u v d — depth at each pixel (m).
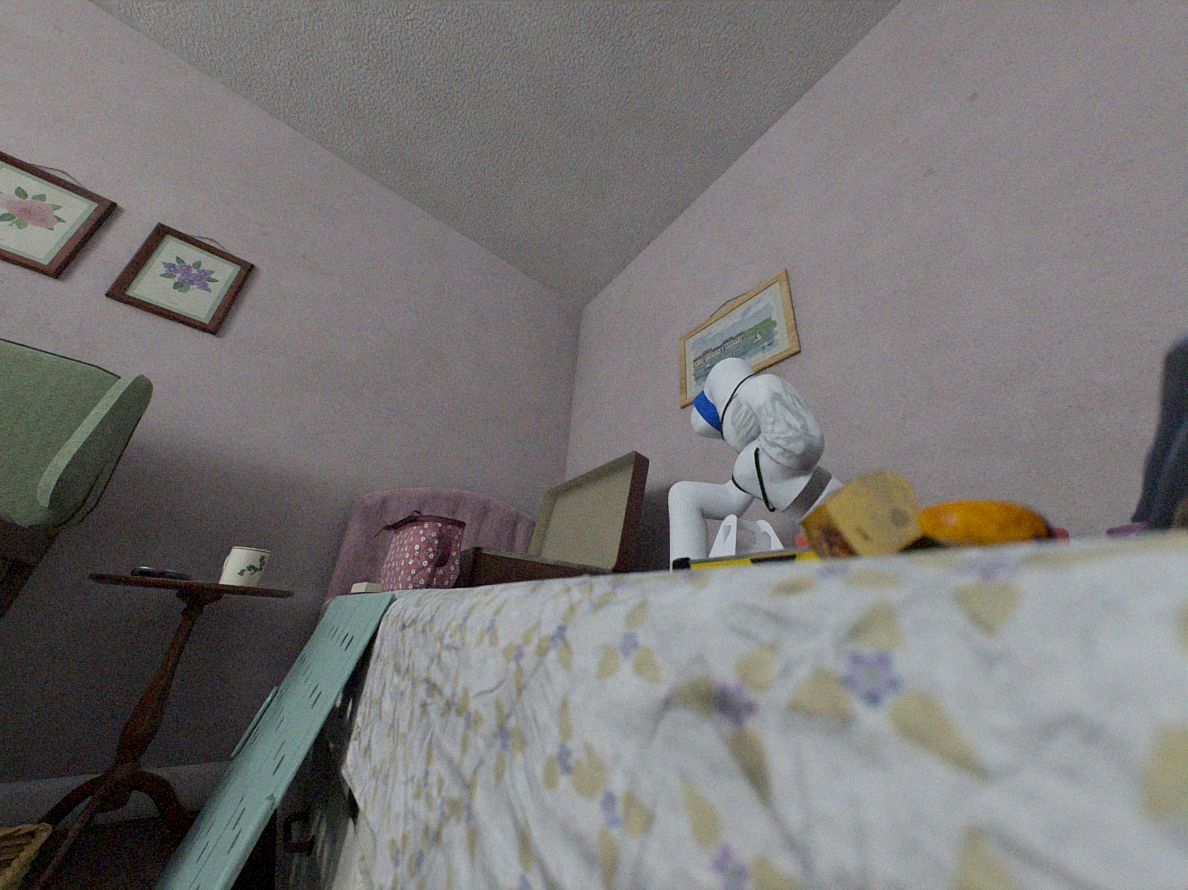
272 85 1.561
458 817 0.208
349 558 1.336
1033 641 0.072
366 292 1.701
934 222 0.967
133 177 1.317
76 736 0.954
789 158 1.433
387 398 1.633
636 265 2.135
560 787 0.156
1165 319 0.638
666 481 1.461
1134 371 0.648
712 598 0.136
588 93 1.510
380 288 1.745
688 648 0.127
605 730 0.142
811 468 0.482
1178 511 0.164
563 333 2.386
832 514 0.157
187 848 0.666
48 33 1.284
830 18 1.283
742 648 0.113
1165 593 0.067
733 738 0.104
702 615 0.131
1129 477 0.621
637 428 1.701
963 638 0.079
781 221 1.375
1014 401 0.755
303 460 1.393
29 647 0.948
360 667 0.521
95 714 0.979
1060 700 0.066
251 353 1.385
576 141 1.664
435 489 1.588
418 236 1.941
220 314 1.347
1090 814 0.059
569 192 1.863
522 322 2.207
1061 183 0.793
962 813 0.069
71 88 1.281
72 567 1.019
